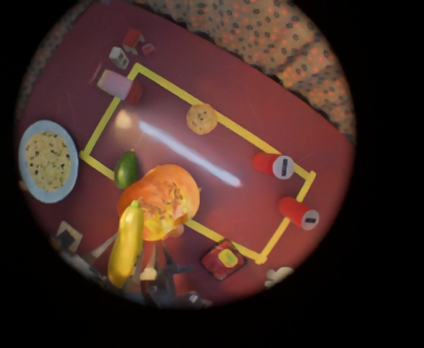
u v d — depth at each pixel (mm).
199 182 480
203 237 474
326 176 481
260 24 343
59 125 445
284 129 487
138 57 495
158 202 468
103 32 498
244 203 478
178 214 441
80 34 499
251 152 484
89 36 498
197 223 475
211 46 496
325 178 480
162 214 448
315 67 344
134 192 447
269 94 491
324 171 481
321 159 483
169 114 488
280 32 322
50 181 443
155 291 283
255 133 486
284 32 318
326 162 483
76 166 439
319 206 477
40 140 436
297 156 483
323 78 366
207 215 476
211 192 479
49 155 435
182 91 490
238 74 493
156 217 460
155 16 500
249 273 468
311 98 471
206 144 485
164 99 490
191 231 475
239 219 476
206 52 495
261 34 362
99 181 480
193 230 475
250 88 491
